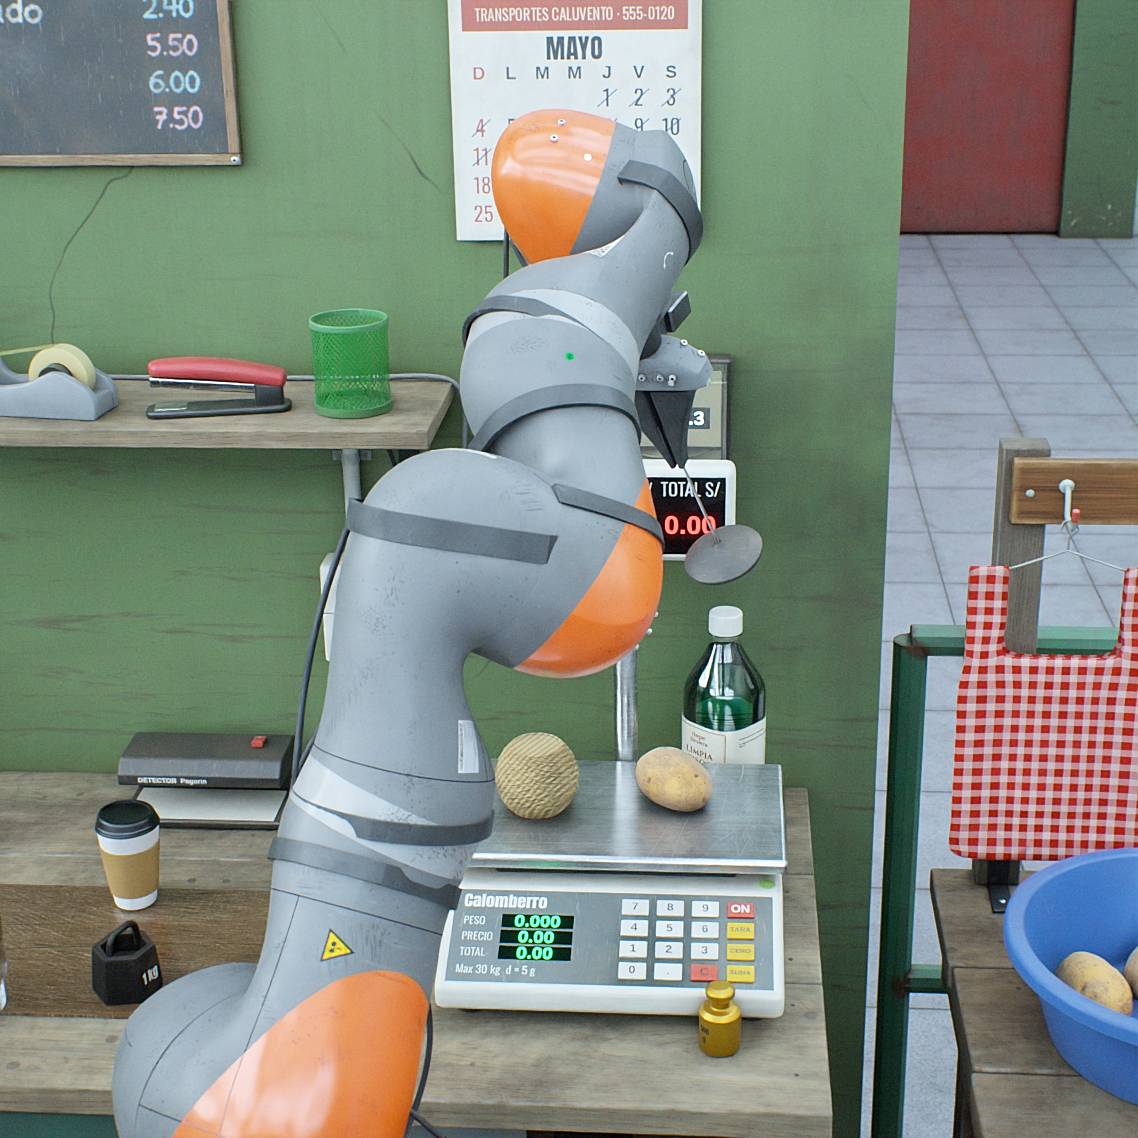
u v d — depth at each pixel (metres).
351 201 2.041
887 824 2.324
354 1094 1.240
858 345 2.053
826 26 1.938
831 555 2.141
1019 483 1.986
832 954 2.325
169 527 2.193
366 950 1.267
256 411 1.978
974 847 2.082
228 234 2.064
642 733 2.239
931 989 2.392
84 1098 1.729
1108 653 2.013
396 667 1.280
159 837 2.000
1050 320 7.829
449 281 2.064
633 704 2.040
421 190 2.031
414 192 2.032
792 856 2.093
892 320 2.040
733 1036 1.745
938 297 8.247
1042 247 9.183
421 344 2.091
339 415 1.957
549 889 1.870
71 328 2.117
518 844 1.891
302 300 2.084
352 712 1.292
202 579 2.213
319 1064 1.235
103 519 2.196
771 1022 1.801
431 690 1.287
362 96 2.000
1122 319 7.823
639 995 1.778
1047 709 2.029
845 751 2.226
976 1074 1.849
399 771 1.280
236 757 2.170
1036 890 1.943
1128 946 2.010
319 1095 1.230
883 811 3.947
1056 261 8.883
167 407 1.978
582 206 1.540
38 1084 1.731
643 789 1.950
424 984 1.302
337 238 2.056
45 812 2.218
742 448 2.104
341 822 1.282
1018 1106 1.802
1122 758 2.038
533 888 1.872
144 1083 1.280
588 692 2.225
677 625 2.186
